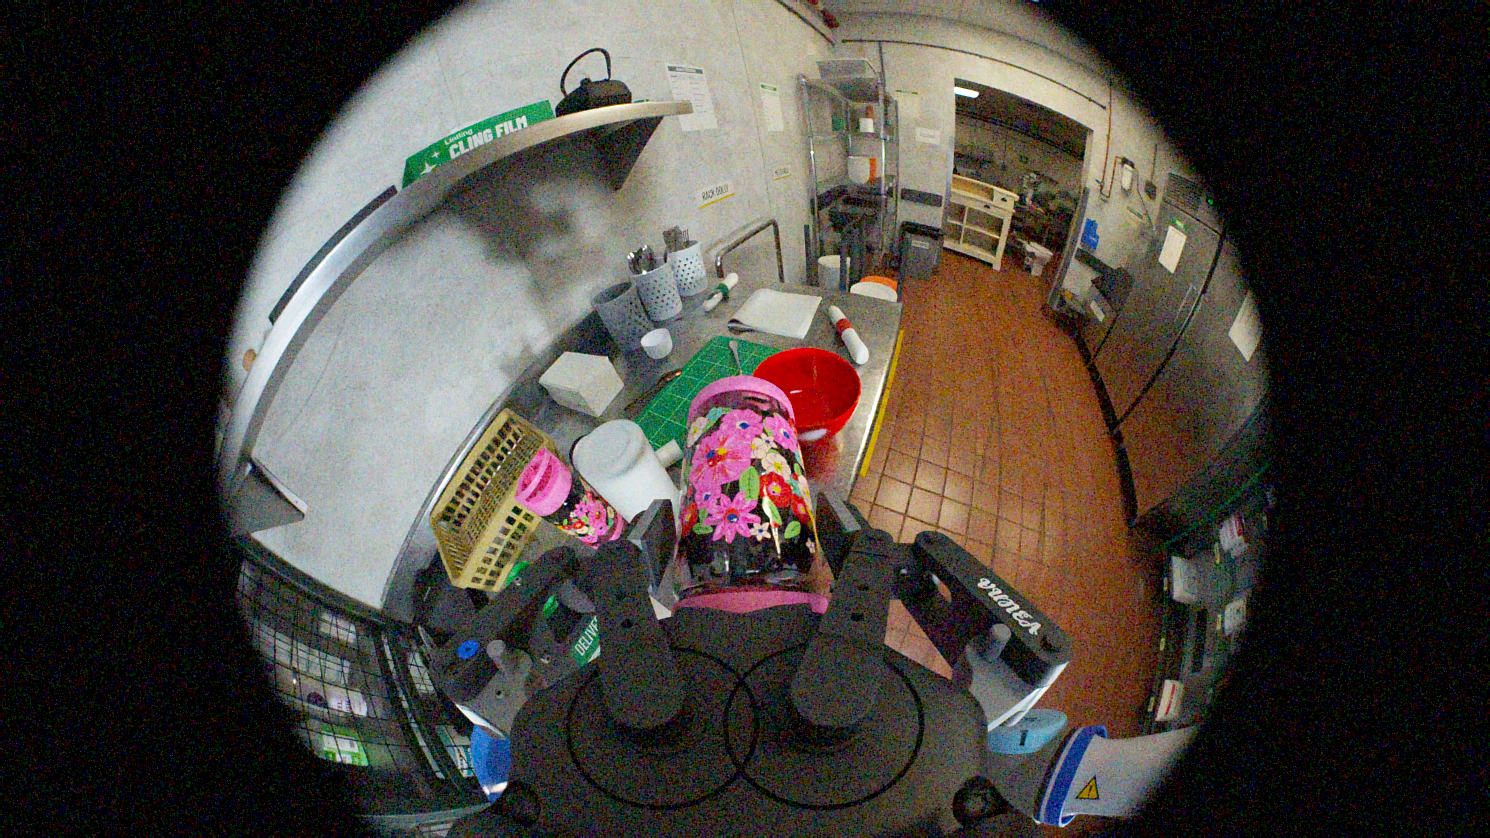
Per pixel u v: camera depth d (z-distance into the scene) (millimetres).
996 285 2236
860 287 1430
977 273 2402
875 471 1360
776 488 127
